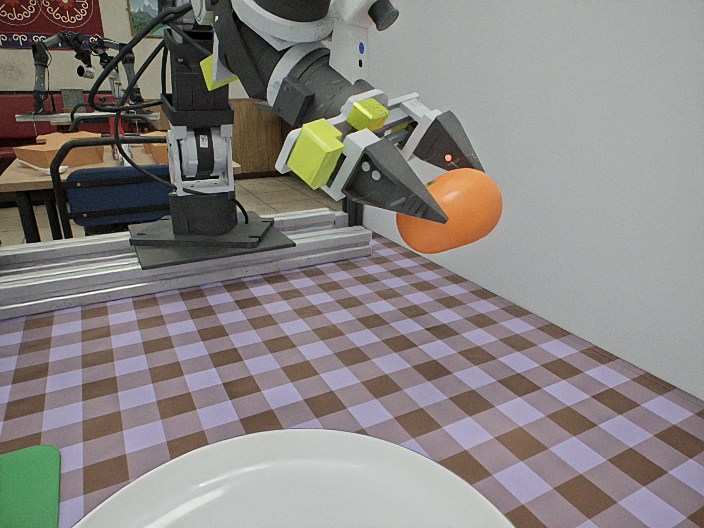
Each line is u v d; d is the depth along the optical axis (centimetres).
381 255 77.6
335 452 34.0
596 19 45.5
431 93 68.7
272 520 29.7
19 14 401.4
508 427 39.1
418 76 70.7
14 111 414.5
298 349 50.2
